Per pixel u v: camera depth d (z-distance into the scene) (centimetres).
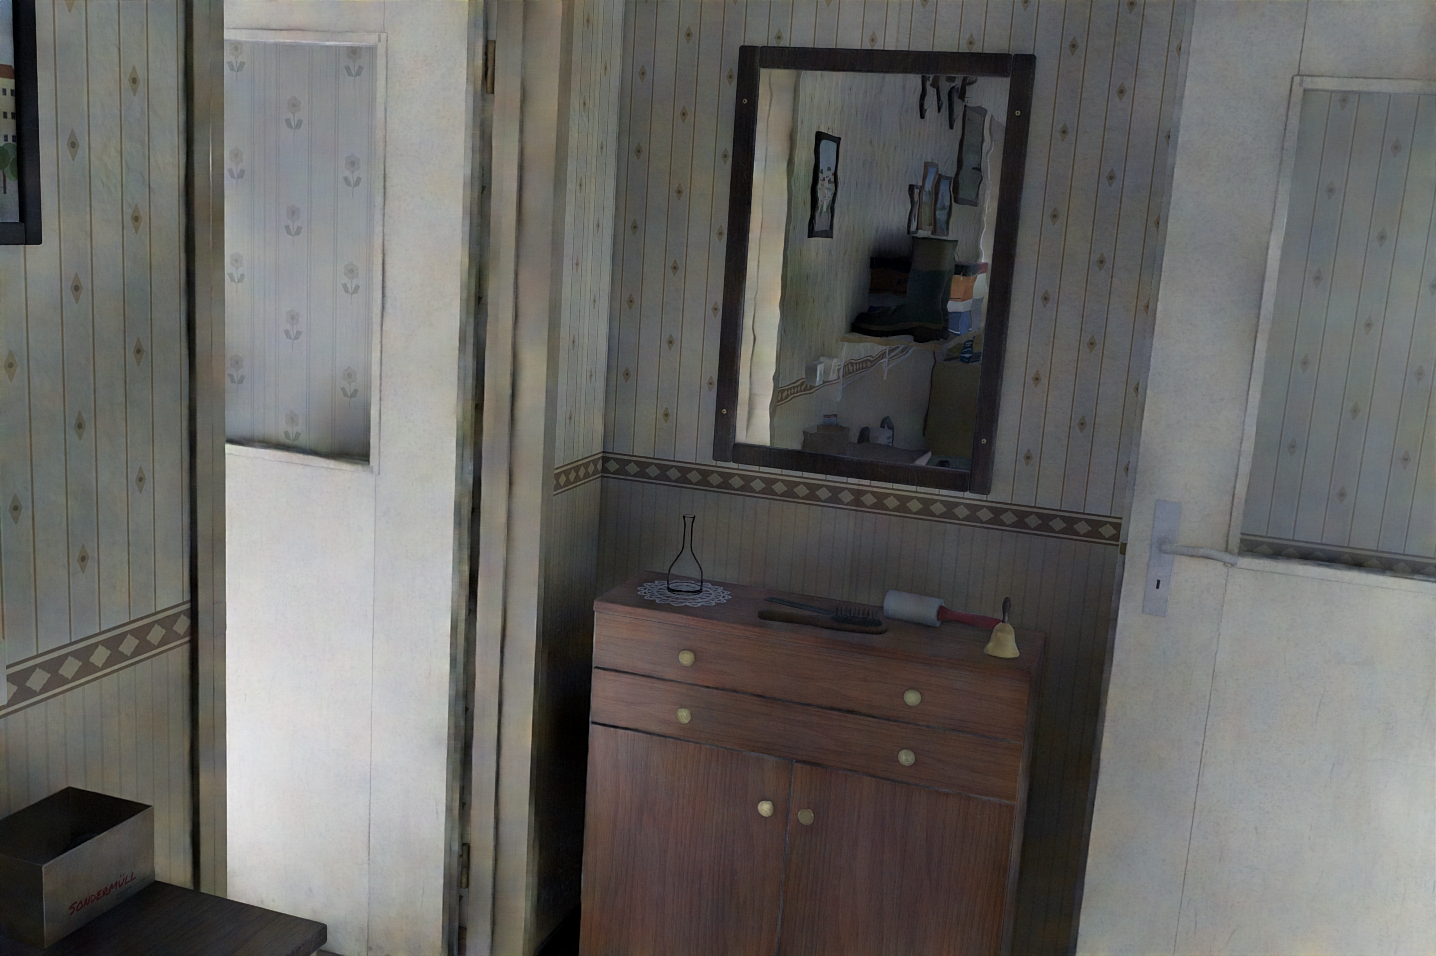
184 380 162.0
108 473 152.3
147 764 164.2
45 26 136.6
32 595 144.2
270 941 136.7
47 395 142.7
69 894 134.9
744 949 261.6
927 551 264.2
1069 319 248.8
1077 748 261.1
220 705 173.9
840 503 268.1
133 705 160.6
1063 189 245.4
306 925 140.0
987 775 240.7
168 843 169.6
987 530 259.8
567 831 290.1
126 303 151.7
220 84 159.7
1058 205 246.2
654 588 268.8
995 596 261.4
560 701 278.1
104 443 151.1
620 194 272.2
